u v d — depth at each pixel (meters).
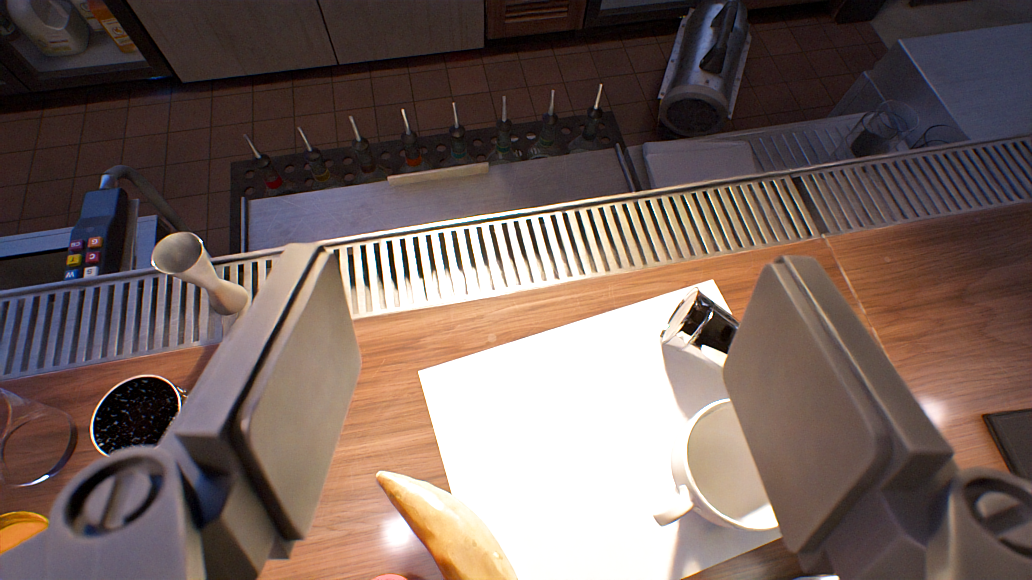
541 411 0.563
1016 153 0.746
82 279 0.608
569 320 0.609
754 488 0.526
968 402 0.585
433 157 2.017
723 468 0.538
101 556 0.051
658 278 0.636
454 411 0.560
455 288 0.625
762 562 0.510
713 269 0.644
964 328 0.623
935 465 0.060
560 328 0.604
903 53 1.134
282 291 0.078
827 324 0.075
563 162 1.088
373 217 1.016
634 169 1.094
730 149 1.087
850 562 0.069
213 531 0.060
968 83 1.092
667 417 0.565
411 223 1.013
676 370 0.588
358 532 0.508
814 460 0.074
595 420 0.561
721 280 0.638
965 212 0.699
